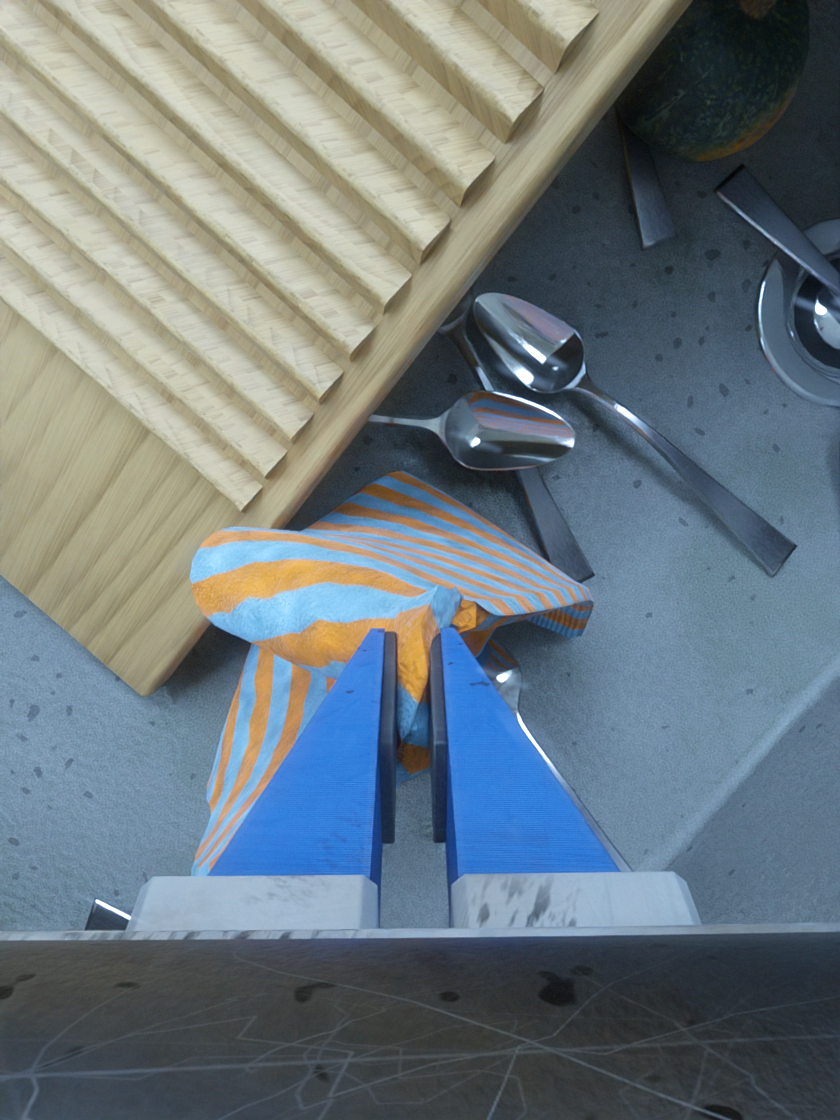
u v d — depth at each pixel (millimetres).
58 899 325
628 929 70
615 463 324
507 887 88
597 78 154
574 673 328
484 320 313
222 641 322
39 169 209
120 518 264
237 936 69
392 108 165
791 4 271
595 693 329
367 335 197
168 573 268
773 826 294
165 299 212
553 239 318
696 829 330
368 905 87
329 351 205
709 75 265
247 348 214
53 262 219
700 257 321
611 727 330
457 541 252
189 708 323
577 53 153
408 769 152
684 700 330
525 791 109
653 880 89
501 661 307
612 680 329
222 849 217
